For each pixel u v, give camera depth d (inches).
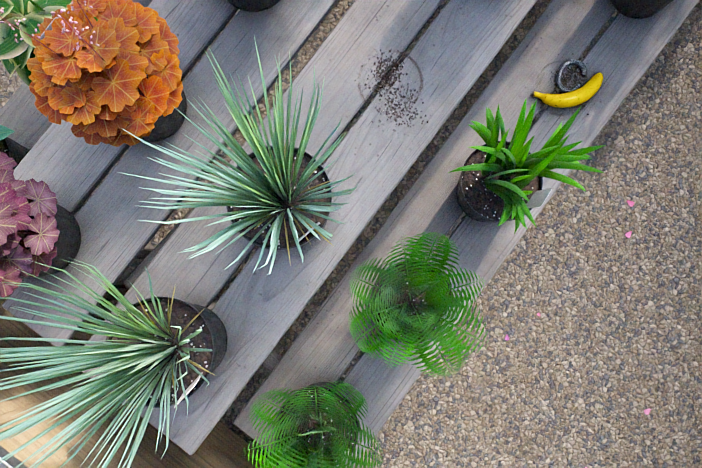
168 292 44.84
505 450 72.14
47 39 35.00
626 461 71.86
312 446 49.23
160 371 36.11
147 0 59.13
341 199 45.26
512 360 73.03
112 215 45.40
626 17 58.30
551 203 74.60
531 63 58.05
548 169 46.62
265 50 46.34
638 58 57.94
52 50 34.43
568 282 73.74
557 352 73.04
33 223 37.19
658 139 75.10
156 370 33.85
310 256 44.92
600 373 72.76
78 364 29.06
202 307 42.81
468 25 46.28
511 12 46.31
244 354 44.37
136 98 35.43
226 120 45.91
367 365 55.81
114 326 32.35
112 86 35.63
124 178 45.63
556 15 58.42
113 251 45.17
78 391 29.52
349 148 45.59
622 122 75.35
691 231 74.07
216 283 44.85
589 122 57.48
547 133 57.44
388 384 55.63
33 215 37.66
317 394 46.31
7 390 45.87
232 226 34.23
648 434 72.09
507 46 76.40
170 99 38.32
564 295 73.61
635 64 57.89
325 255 44.91
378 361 55.83
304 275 44.81
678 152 74.92
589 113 57.55
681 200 74.41
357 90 45.97
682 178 74.64
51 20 37.41
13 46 46.93
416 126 45.66
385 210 74.82
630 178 74.73
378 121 45.74
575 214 74.44
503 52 76.34
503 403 72.61
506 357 73.07
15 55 46.83
